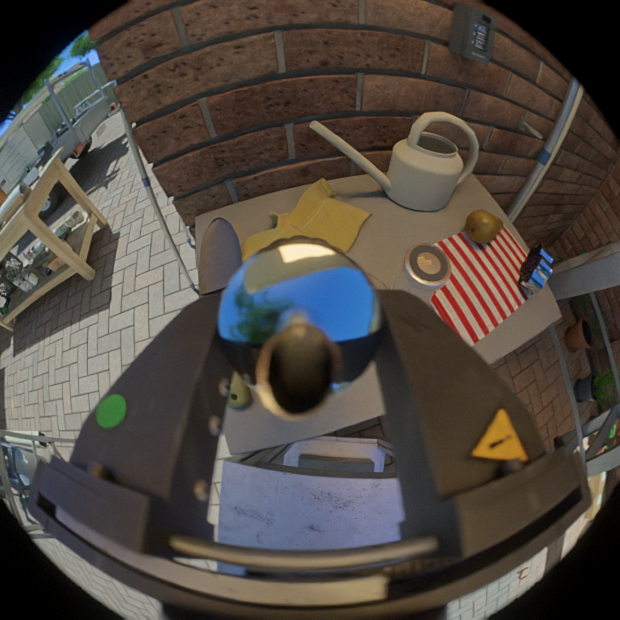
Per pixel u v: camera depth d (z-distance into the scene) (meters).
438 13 0.131
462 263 0.378
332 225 0.390
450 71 0.247
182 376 0.062
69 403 1.111
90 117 1.683
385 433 1.031
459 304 0.351
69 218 1.366
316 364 0.058
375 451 0.875
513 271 0.368
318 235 0.390
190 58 0.184
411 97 0.311
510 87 0.246
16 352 1.273
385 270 0.381
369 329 0.074
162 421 0.050
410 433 0.055
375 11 0.151
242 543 0.243
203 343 0.071
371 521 0.251
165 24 0.115
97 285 1.438
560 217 0.855
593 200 0.693
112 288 1.414
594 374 0.817
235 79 0.240
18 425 0.994
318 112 0.325
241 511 0.265
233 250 0.398
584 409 0.874
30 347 1.283
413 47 0.210
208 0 0.103
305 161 0.421
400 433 0.062
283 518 0.260
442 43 0.197
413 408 0.054
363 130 0.373
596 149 0.338
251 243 0.399
